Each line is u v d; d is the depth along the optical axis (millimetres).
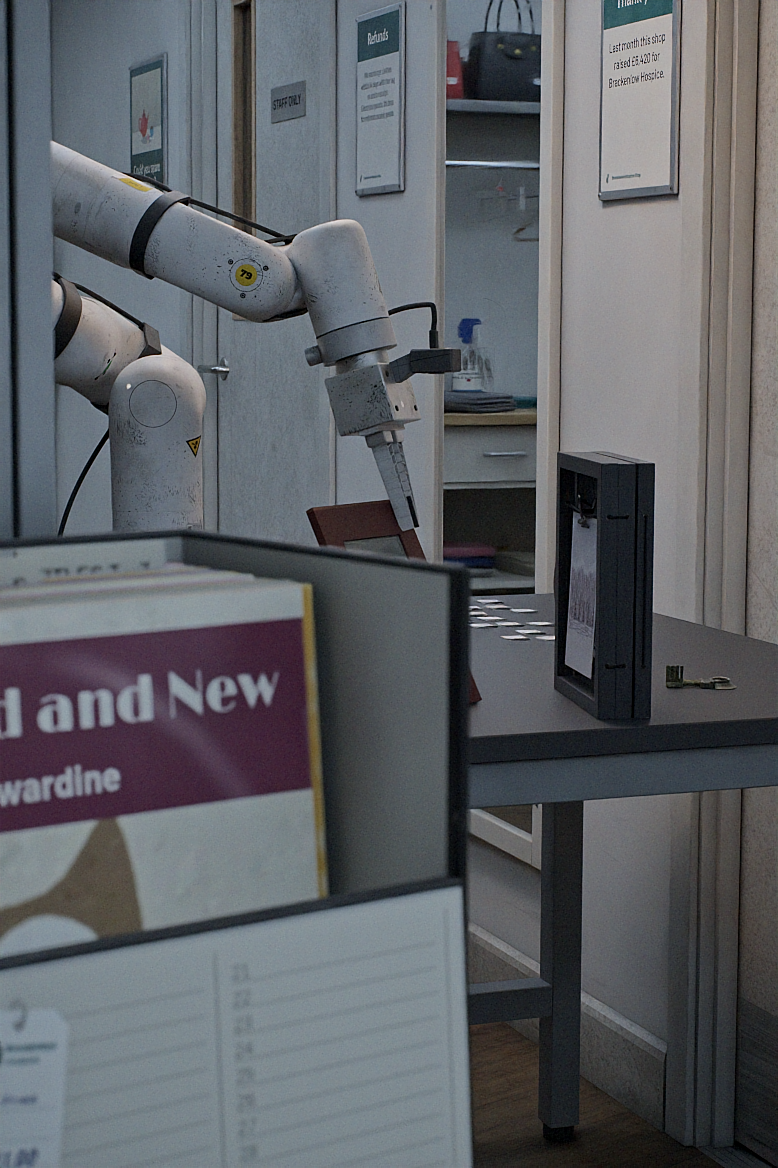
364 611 952
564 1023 3251
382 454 2313
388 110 4175
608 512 2209
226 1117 845
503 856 3836
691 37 3118
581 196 3478
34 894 885
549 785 2181
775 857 3125
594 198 3438
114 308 2539
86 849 899
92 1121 811
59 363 2445
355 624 957
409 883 906
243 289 2266
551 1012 3243
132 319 2560
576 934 3243
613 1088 3450
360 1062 881
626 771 2208
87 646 899
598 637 2222
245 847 943
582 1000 3547
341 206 4445
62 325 2427
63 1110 804
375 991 884
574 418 3527
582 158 3470
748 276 3120
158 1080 827
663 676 2497
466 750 913
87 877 899
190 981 834
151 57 5650
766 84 3075
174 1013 831
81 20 6283
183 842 925
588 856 3536
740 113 3090
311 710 967
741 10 3075
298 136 4830
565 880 3228
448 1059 907
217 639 935
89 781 900
